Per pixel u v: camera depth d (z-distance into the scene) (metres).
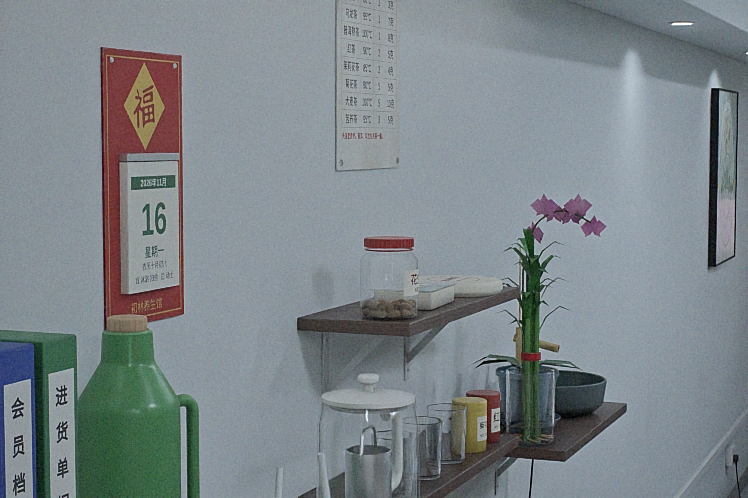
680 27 4.889
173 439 1.724
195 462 1.819
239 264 2.199
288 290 2.363
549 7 3.786
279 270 2.329
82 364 1.811
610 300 4.557
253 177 2.233
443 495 2.498
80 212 1.797
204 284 2.099
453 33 3.084
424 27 2.918
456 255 3.147
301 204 2.399
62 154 1.757
